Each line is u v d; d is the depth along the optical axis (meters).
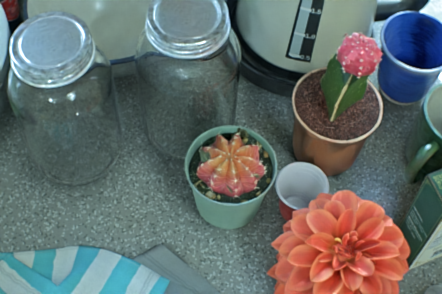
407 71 0.693
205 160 0.636
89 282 0.637
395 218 0.693
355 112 0.652
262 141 0.657
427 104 0.686
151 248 0.672
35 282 0.635
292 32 0.698
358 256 0.577
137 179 0.711
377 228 0.592
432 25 0.729
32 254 0.662
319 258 0.578
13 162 0.718
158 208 0.694
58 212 0.689
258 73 0.749
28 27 0.580
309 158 0.697
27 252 0.663
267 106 0.761
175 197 0.701
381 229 0.589
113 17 0.820
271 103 0.763
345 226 0.599
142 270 0.650
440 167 0.671
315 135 0.648
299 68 0.736
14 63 0.565
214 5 0.596
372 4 0.696
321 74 0.678
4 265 0.653
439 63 0.733
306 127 0.651
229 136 0.665
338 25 0.687
